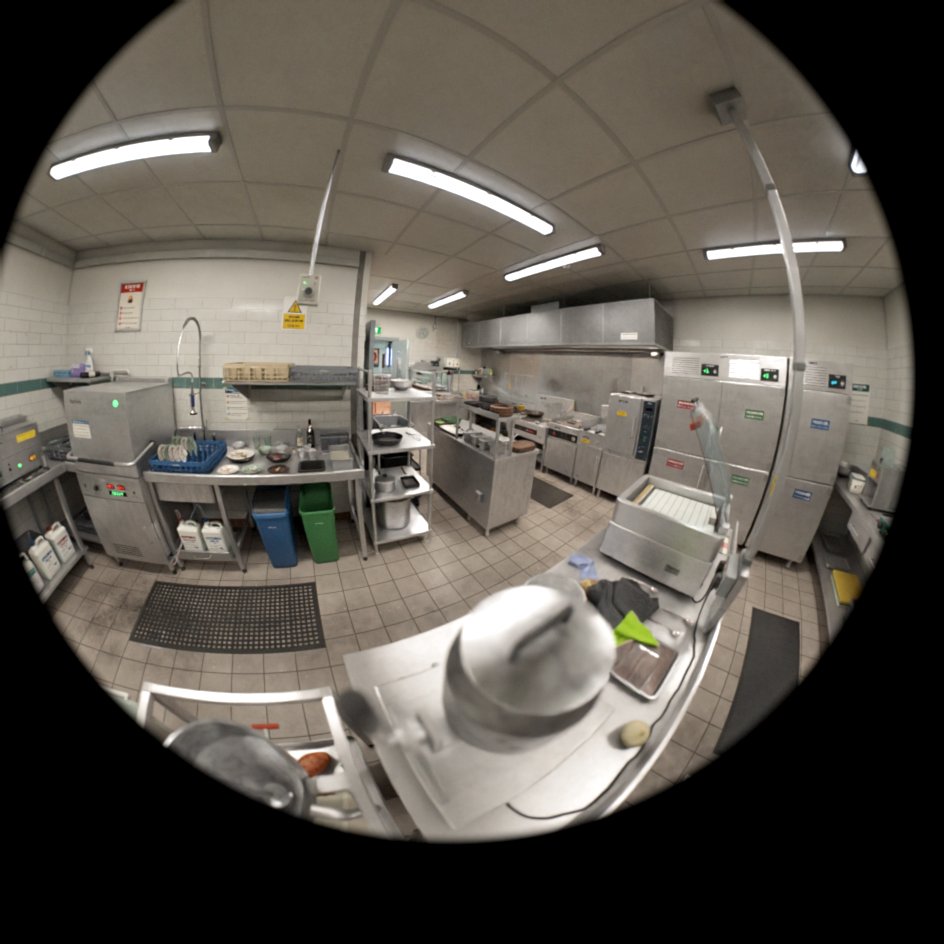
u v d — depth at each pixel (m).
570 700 0.113
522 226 1.626
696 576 0.458
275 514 1.383
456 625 0.563
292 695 0.237
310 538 1.533
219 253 1.467
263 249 1.707
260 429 1.832
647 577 0.635
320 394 2.107
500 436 2.784
